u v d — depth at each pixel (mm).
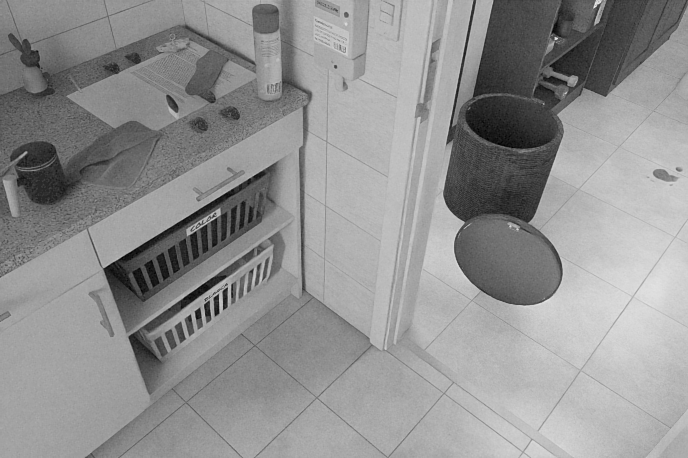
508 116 2629
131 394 1740
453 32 1339
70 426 1604
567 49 2856
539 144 2592
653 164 2959
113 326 1538
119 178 1367
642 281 2412
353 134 1647
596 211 2699
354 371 2070
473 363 2111
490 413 1977
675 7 3506
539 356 2142
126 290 1740
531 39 2620
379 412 1965
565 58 3313
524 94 2785
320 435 1901
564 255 2498
